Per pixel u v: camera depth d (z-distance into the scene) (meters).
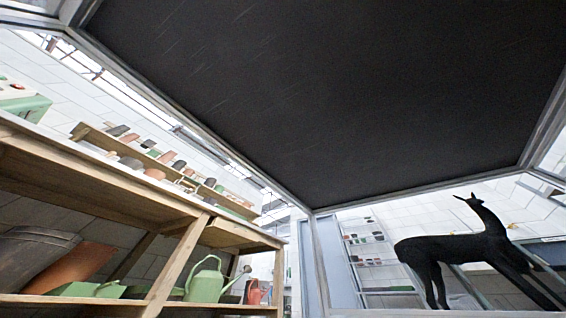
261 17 0.424
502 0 0.394
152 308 0.719
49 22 0.384
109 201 1.119
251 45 0.469
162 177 1.068
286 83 0.546
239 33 0.449
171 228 1.291
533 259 1.454
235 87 0.559
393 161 0.820
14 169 0.871
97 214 1.142
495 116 0.625
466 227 2.221
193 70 0.521
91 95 1.614
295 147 0.760
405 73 0.518
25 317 0.819
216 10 0.415
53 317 0.878
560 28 0.431
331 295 2.419
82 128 1.233
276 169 0.881
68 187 0.995
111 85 3.196
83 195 1.064
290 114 0.632
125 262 1.145
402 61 0.493
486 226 1.448
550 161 1.508
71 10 0.391
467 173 0.881
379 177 0.919
